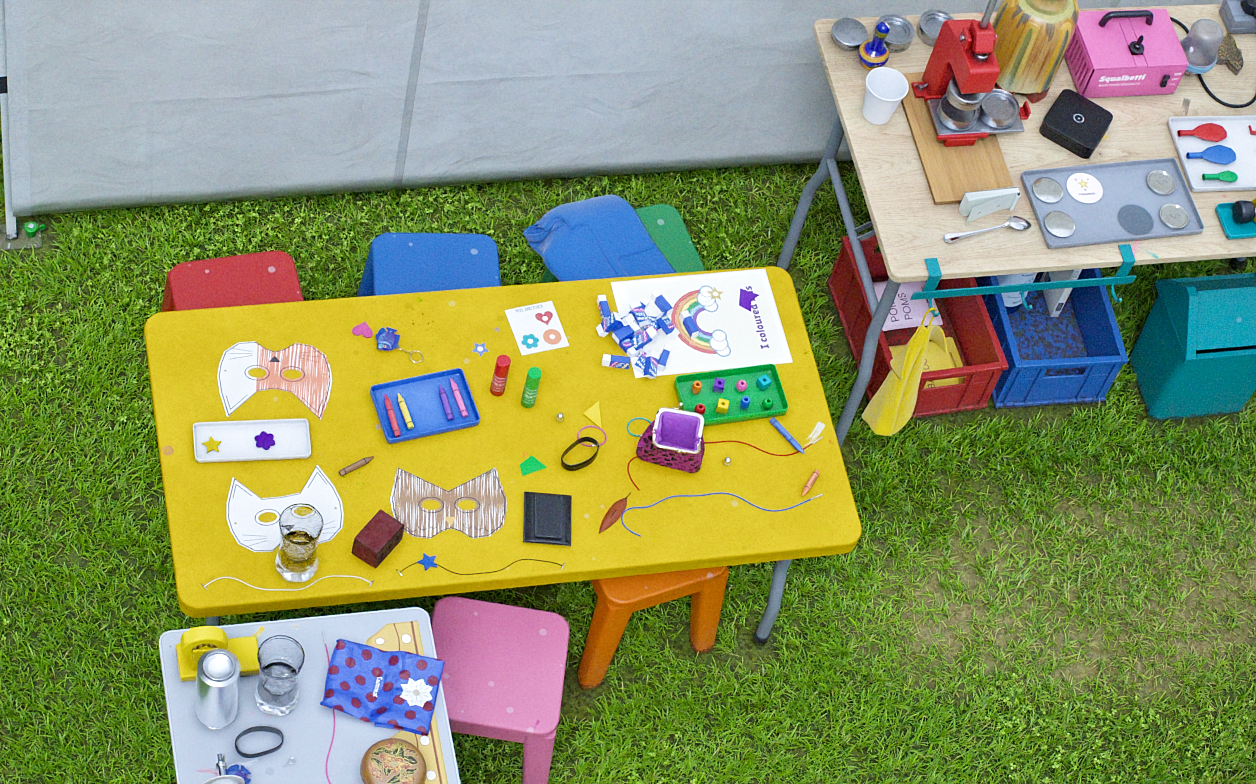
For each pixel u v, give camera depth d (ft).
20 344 16.995
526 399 15.329
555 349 15.660
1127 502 17.702
